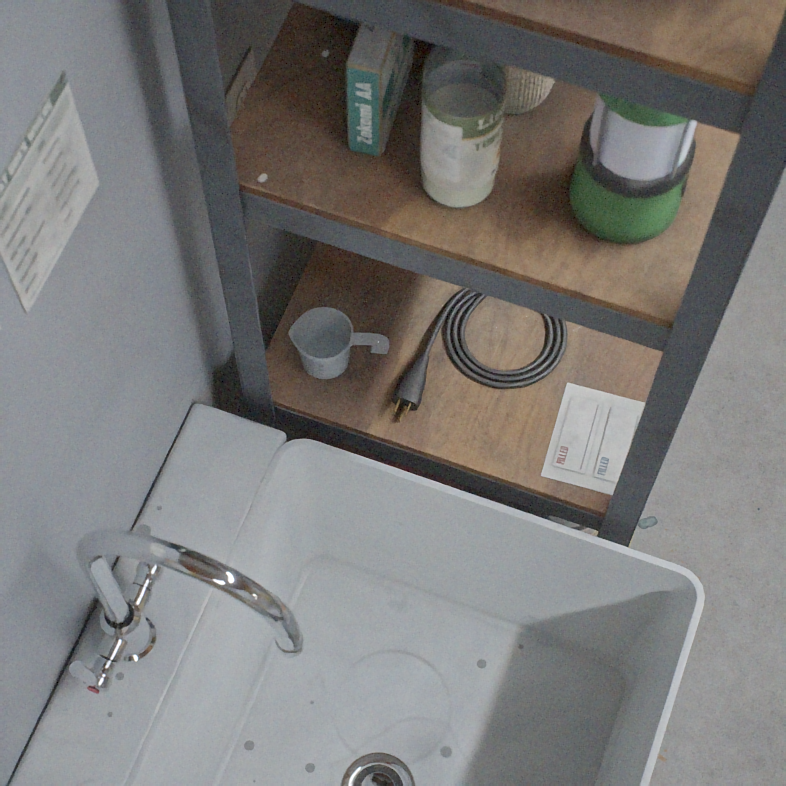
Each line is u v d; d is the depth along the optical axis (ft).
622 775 5.596
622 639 6.099
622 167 4.007
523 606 6.174
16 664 4.790
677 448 8.695
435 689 6.254
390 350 5.771
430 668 6.292
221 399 6.085
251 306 5.018
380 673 6.281
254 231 5.738
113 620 4.978
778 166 3.430
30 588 4.681
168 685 5.220
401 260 4.426
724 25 3.307
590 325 4.365
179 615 5.323
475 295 5.864
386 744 6.157
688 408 8.803
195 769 5.781
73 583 5.065
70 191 3.947
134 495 5.392
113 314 4.579
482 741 6.165
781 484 8.606
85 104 3.875
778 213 9.370
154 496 5.512
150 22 4.104
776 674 8.141
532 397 5.692
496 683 6.267
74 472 4.713
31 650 4.883
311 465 5.743
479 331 5.809
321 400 5.680
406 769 6.110
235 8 4.713
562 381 5.721
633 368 5.747
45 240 3.898
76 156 3.909
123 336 4.729
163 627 5.304
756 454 8.683
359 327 5.812
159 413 5.353
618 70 3.357
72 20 3.642
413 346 5.779
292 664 6.294
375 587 6.438
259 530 5.613
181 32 3.801
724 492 8.583
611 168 4.038
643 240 4.278
